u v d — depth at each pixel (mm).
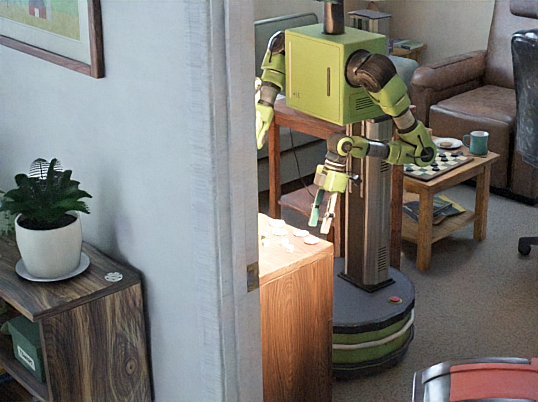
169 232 1914
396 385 3073
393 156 2862
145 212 1968
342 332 3001
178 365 2003
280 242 2397
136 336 2032
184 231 1871
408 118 2863
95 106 2035
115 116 1980
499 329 3423
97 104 2027
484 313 3546
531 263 3962
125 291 1986
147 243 1989
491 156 4083
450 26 5739
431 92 4889
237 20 1697
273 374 2318
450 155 4062
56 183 2035
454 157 4036
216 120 1722
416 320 3505
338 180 2751
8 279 1968
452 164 3951
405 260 4017
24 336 2038
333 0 2821
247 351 1889
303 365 2398
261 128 2993
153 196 1931
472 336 3379
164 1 1764
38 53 2144
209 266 1812
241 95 1741
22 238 1930
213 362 1877
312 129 3539
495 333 3395
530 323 3459
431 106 4856
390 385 3074
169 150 1851
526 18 5001
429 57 5911
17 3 2193
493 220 4424
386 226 3203
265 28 5114
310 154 4648
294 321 2336
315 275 2359
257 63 5095
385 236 3211
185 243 1877
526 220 4415
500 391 2206
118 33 1907
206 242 1803
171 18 1758
